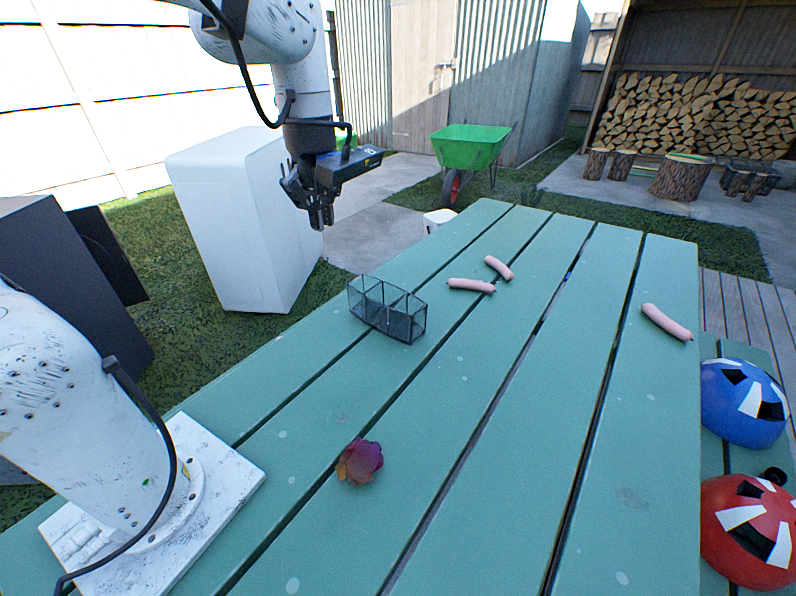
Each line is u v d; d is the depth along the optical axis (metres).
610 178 3.747
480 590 0.357
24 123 2.791
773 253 2.340
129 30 3.119
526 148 4.266
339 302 0.788
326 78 0.423
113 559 0.373
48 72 2.798
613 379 0.585
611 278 0.845
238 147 1.490
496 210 1.225
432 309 0.759
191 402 0.566
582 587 0.356
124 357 1.427
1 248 0.961
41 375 0.242
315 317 0.745
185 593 0.359
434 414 0.538
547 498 0.431
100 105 3.158
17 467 1.059
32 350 0.238
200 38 0.344
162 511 0.362
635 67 4.610
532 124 4.100
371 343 0.674
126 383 0.311
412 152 4.903
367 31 4.416
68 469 0.290
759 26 3.805
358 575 0.371
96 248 1.507
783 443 0.770
